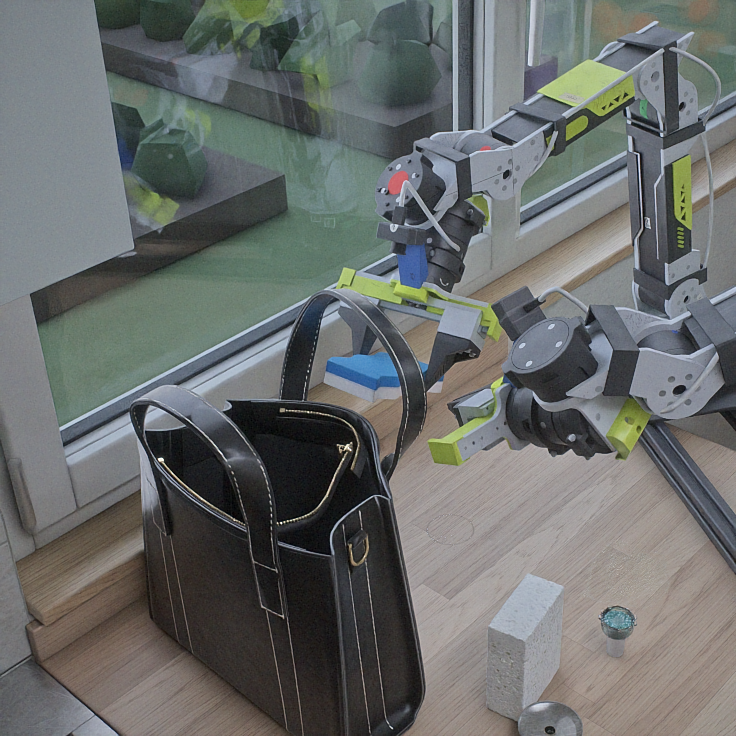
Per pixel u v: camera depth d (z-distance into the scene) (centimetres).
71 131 67.0
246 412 118.5
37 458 119.1
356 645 106.0
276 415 118.7
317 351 145.8
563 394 94.4
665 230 139.5
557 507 140.3
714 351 93.0
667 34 129.2
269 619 103.9
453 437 101.2
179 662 121.6
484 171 119.3
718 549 132.2
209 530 103.3
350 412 116.4
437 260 120.2
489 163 119.2
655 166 136.4
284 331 144.8
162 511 109.4
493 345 165.7
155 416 130.1
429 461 149.1
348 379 115.9
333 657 101.0
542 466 147.2
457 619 125.2
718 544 132.0
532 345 95.5
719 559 131.4
